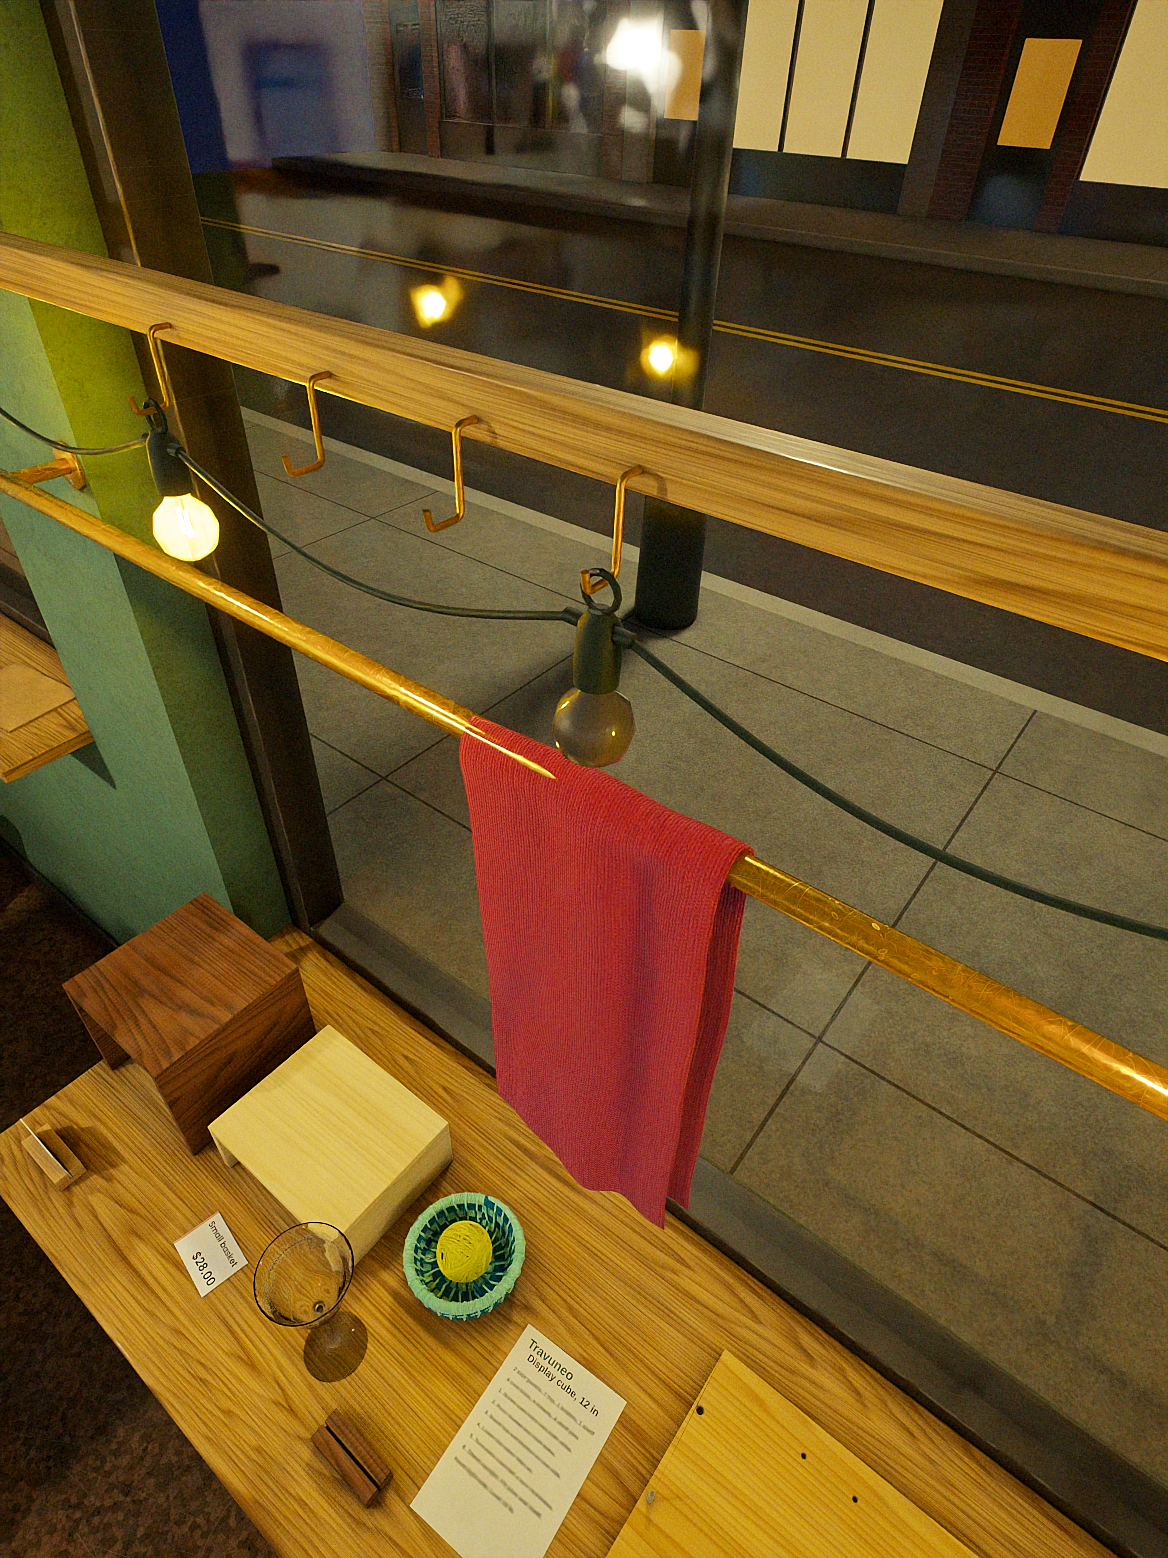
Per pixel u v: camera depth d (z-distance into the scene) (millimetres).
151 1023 1138
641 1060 682
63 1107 1257
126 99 793
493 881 676
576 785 558
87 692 1319
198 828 1312
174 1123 1243
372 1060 1218
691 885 522
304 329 433
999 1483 955
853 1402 1009
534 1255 1121
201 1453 957
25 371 922
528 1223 1151
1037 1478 940
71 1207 1151
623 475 344
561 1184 1192
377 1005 1404
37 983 2134
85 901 2107
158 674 1124
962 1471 962
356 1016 1387
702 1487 931
